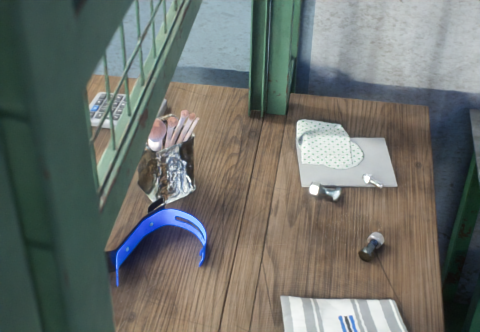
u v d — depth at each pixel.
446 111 1.819
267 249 1.248
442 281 2.081
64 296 0.260
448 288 2.135
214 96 1.581
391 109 1.556
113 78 1.627
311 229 1.285
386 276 1.207
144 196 1.342
